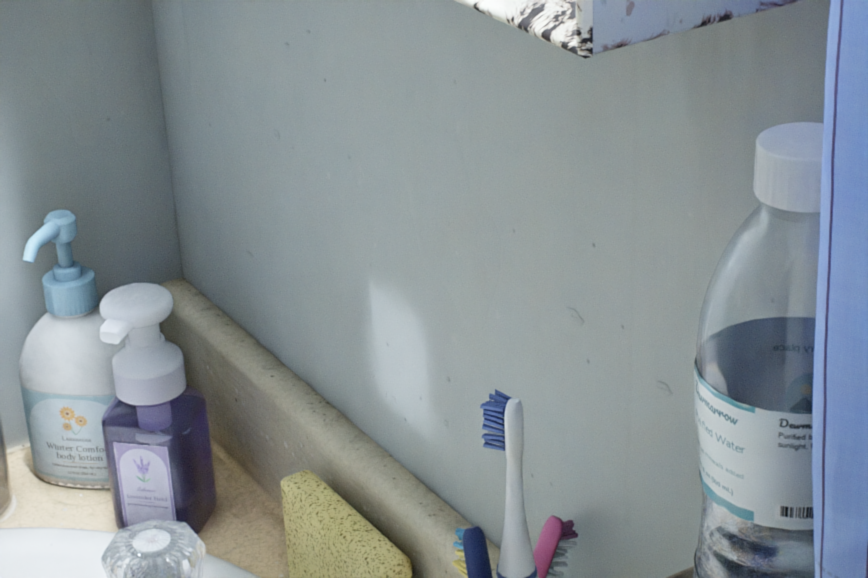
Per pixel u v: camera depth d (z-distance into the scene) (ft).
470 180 2.827
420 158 2.948
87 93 3.802
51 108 3.774
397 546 3.270
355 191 3.196
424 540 3.162
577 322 2.659
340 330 3.414
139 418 3.609
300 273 3.506
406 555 3.246
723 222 2.289
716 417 1.878
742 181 2.234
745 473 1.877
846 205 1.518
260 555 3.603
